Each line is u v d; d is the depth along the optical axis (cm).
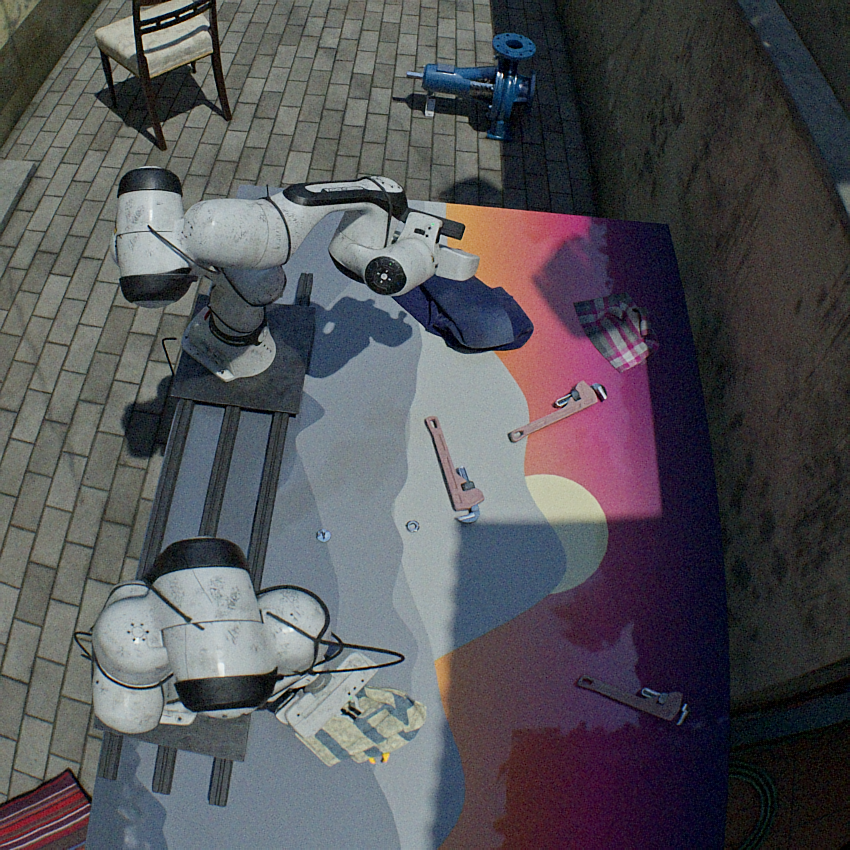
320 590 130.1
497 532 139.7
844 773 128.4
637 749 102.3
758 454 137.8
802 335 128.3
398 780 101.0
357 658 109.5
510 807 95.7
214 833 90.4
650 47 248.6
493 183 316.3
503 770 101.9
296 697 103.3
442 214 203.6
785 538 116.7
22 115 342.0
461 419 159.1
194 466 148.5
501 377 167.1
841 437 106.2
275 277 135.6
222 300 142.8
